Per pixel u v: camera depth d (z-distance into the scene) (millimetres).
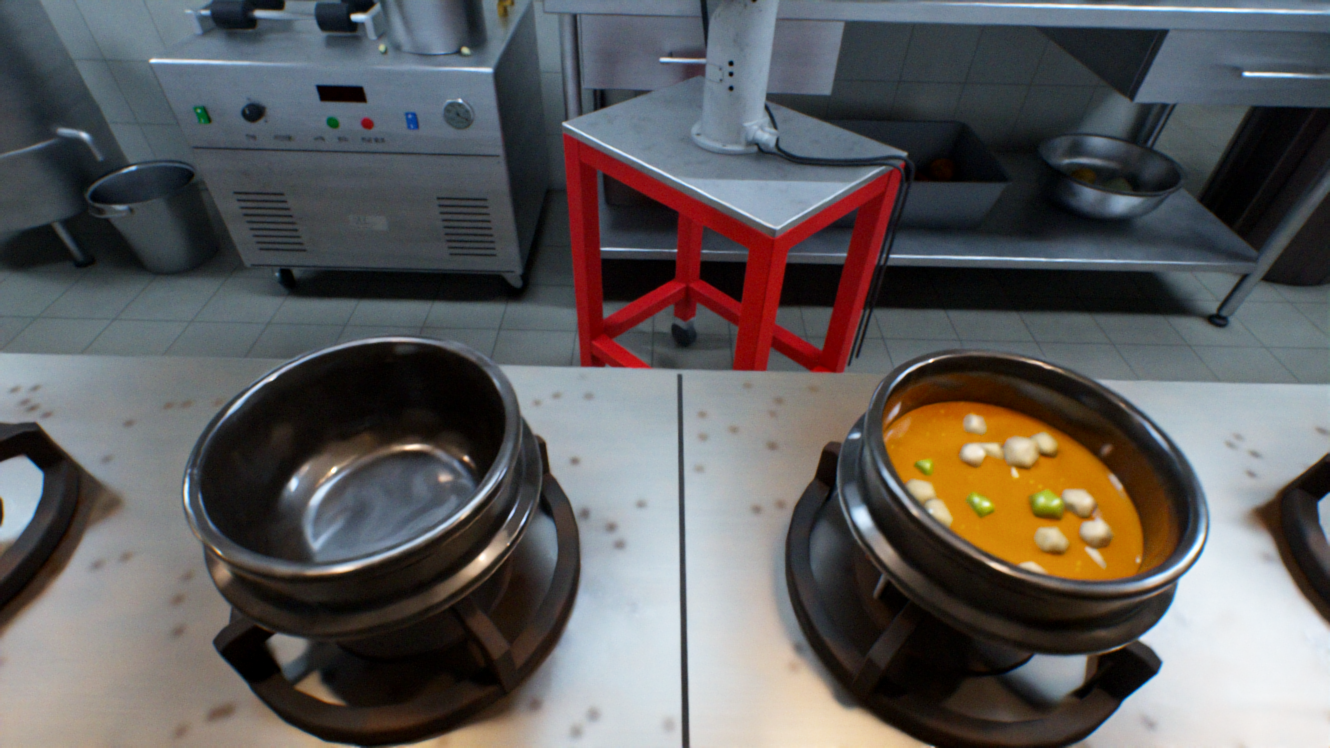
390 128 1480
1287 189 1845
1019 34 1955
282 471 343
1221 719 330
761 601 371
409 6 1378
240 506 309
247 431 317
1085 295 1922
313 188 1582
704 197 958
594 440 454
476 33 1473
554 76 2049
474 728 320
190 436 448
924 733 316
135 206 1723
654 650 349
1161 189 1848
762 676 341
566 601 355
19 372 489
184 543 389
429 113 1456
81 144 1800
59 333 1700
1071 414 347
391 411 376
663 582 378
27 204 1748
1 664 336
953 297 1902
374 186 1576
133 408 466
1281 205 1870
